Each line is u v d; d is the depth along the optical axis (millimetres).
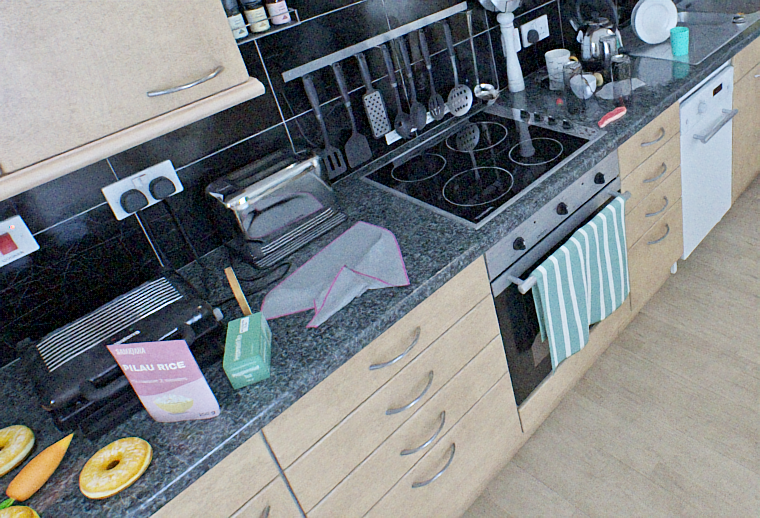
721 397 2095
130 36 1097
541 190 1689
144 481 1032
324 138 1754
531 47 2422
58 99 1035
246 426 1116
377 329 1311
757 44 2699
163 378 1084
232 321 1267
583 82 2227
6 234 1255
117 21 1077
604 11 2756
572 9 2574
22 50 986
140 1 1098
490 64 2265
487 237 1532
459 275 1507
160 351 1065
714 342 2308
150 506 1009
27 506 994
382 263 1480
